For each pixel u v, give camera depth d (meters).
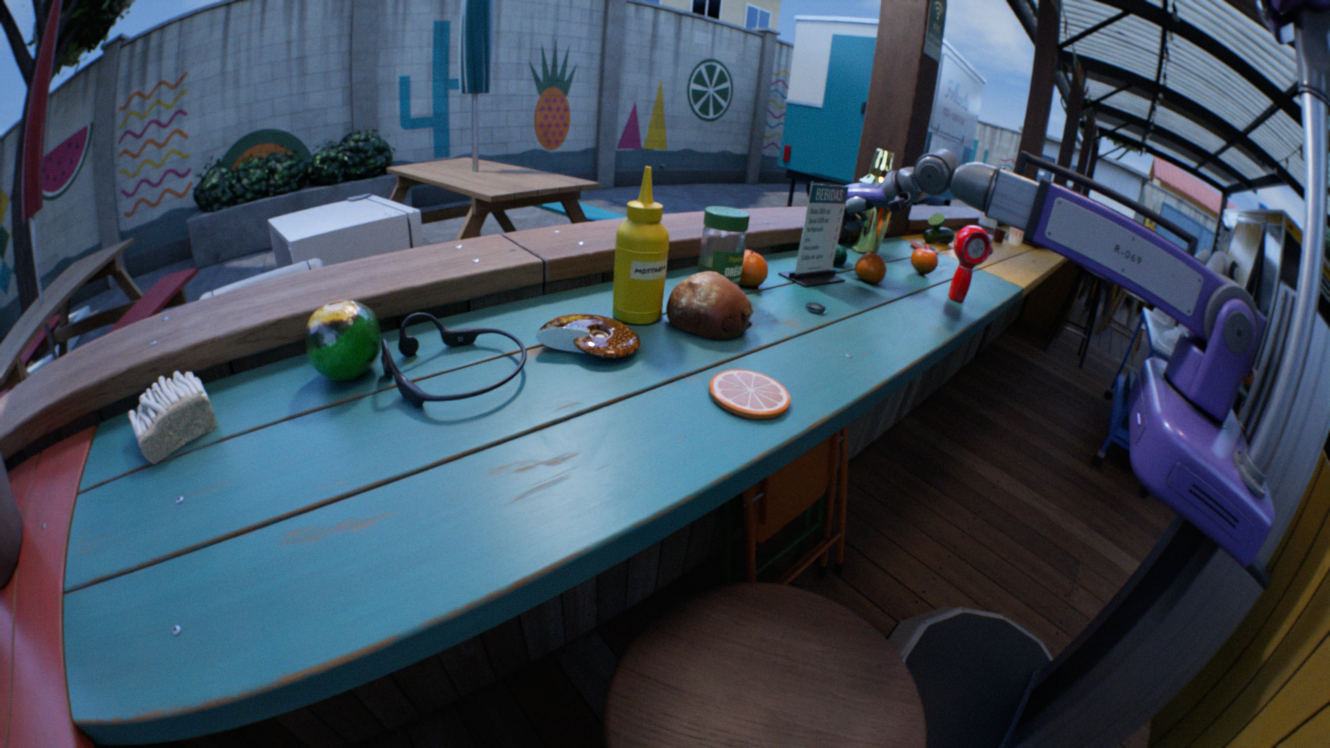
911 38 0.952
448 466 0.343
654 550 1.180
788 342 0.574
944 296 0.821
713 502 0.369
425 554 0.273
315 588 0.235
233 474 0.295
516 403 0.421
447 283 0.538
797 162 6.202
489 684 1.014
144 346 0.346
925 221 1.328
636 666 0.423
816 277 0.798
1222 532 0.272
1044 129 2.079
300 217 1.400
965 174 0.605
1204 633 0.311
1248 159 1.851
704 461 0.377
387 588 0.247
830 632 0.465
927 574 1.391
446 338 0.487
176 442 0.298
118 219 2.782
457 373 0.454
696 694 0.403
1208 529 0.293
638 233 0.522
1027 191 0.538
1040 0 1.721
